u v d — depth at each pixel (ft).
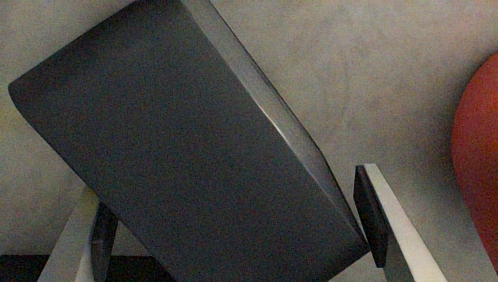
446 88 0.806
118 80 0.436
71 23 0.690
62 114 0.433
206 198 0.469
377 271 0.847
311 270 0.503
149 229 0.465
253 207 0.479
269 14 0.734
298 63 0.755
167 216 0.466
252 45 0.738
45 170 0.720
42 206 0.729
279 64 0.750
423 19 0.777
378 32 0.768
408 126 0.807
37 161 0.716
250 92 0.476
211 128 0.458
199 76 0.447
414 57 0.786
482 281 0.889
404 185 0.825
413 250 0.478
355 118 0.788
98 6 0.692
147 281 0.723
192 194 0.466
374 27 0.766
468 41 0.798
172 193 0.463
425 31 0.782
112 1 0.693
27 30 0.682
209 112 0.455
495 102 0.644
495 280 0.893
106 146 0.444
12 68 0.688
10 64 0.686
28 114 0.429
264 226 0.485
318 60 0.760
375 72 0.780
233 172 0.469
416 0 0.770
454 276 0.876
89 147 0.442
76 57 0.433
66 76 0.431
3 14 0.673
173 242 0.472
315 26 0.749
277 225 0.487
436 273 0.455
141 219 0.462
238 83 0.454
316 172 0.543
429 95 0.803
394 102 0.795
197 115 0.453
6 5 0.672
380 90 0.787
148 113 0.445
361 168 0.593
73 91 0.431
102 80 0.433
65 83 0.430
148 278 0.729
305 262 0.500
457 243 0.865
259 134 0.467
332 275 0.516
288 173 0.479
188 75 0.445
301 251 0.497
